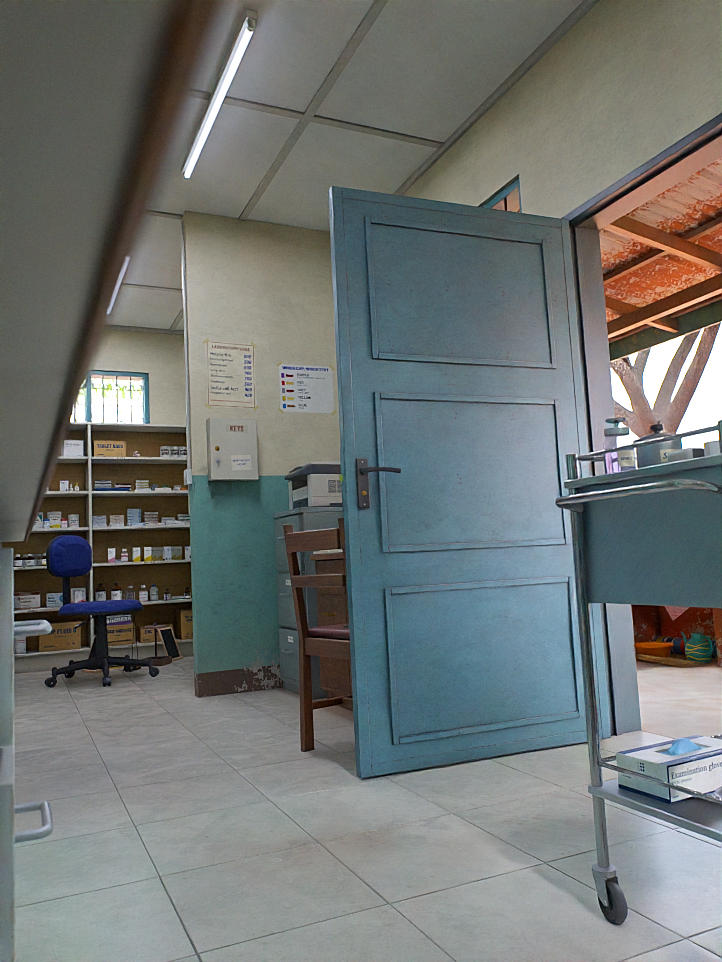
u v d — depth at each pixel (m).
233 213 4.563
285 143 3.824
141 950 1.432
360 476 2.565
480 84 3.431
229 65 3.141
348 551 2.541
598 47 2.896
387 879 1.695
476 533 2.719
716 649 4.625
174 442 6.613
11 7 0.070
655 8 2.639
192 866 1.824
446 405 2.733
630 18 2.746
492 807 2.141
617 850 1.793
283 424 4.600
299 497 4.314
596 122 2.908
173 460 6.367
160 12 0.073
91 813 2.267
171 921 1.544
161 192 4.266
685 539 1.311
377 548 2.572
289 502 4.470
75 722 3.680
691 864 1.694
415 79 3.372
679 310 5.625
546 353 2.920
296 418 4.640
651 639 5.131
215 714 3.704
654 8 2.643
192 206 4.449
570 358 2.959
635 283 5.336
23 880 1.791
